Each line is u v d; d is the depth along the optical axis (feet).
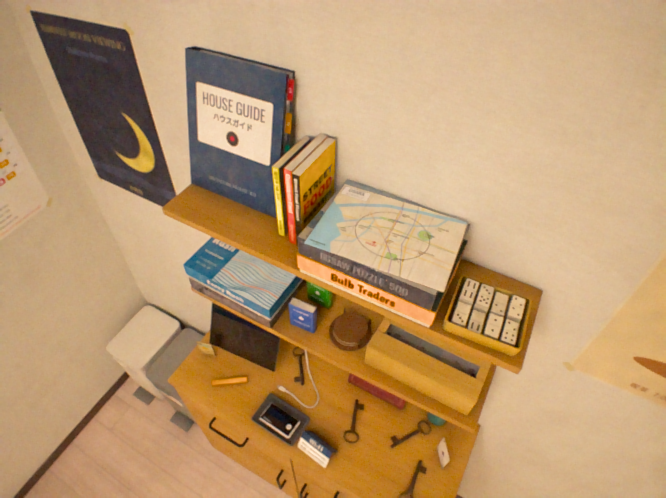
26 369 5.154
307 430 4.085
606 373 2.896
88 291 5.695
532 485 4.576
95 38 3.228
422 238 2.530
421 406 3.171
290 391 4.351
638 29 1.578
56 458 6.117
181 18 2.690
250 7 2.397
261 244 2.911
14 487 5.530
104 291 5.969
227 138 2.911
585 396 3.170
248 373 4.472
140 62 3.164
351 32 2.210
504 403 3.767
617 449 3.404
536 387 3.393
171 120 3.445
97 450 6.277
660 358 2.570
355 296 2.640
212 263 3.606
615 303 2.490
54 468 6.046
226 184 3.121
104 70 3.441
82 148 4.548
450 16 1.919
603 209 2.155
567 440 3.671
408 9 1.990
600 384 3.003
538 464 4.200
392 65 2.224
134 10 2.837
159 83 3.217
